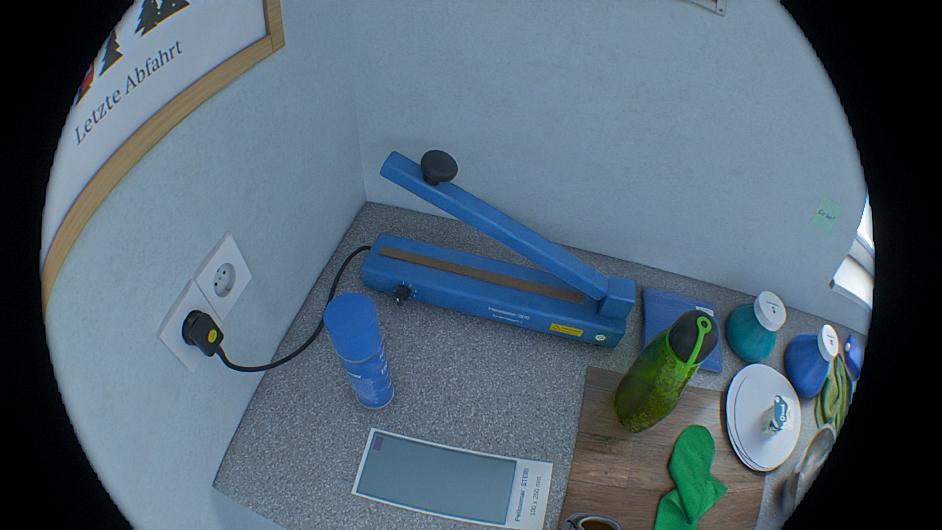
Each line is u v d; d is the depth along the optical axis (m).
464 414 0.547
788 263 0.611
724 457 0.483
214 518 0.439
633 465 0.492
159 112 0.265
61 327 0.186
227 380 0.476
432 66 0.574
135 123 0.245
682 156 0.556
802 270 0.605
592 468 0.493
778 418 0.450
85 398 0.215
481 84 0.577
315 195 0.619
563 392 0.572
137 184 0.274
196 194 0.362
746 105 0.449
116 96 0.207
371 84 0.623
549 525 0.442
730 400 0.536
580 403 0.560
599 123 0.567
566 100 0.557
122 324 0.281
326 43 0.511
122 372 0.281
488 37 0.516
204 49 0.295
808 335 0.558
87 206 0.206
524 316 0.609
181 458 0.376
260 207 0.485
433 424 0.536
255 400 0.536
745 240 0.619
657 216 0.655
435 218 0.796
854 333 0.613
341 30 0.535
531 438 0.525
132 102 0.231
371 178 0.780
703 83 0.458
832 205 0.473
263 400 0.538
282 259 0.568
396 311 0.655
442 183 0.524
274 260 0.547
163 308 0.341
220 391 0.462
